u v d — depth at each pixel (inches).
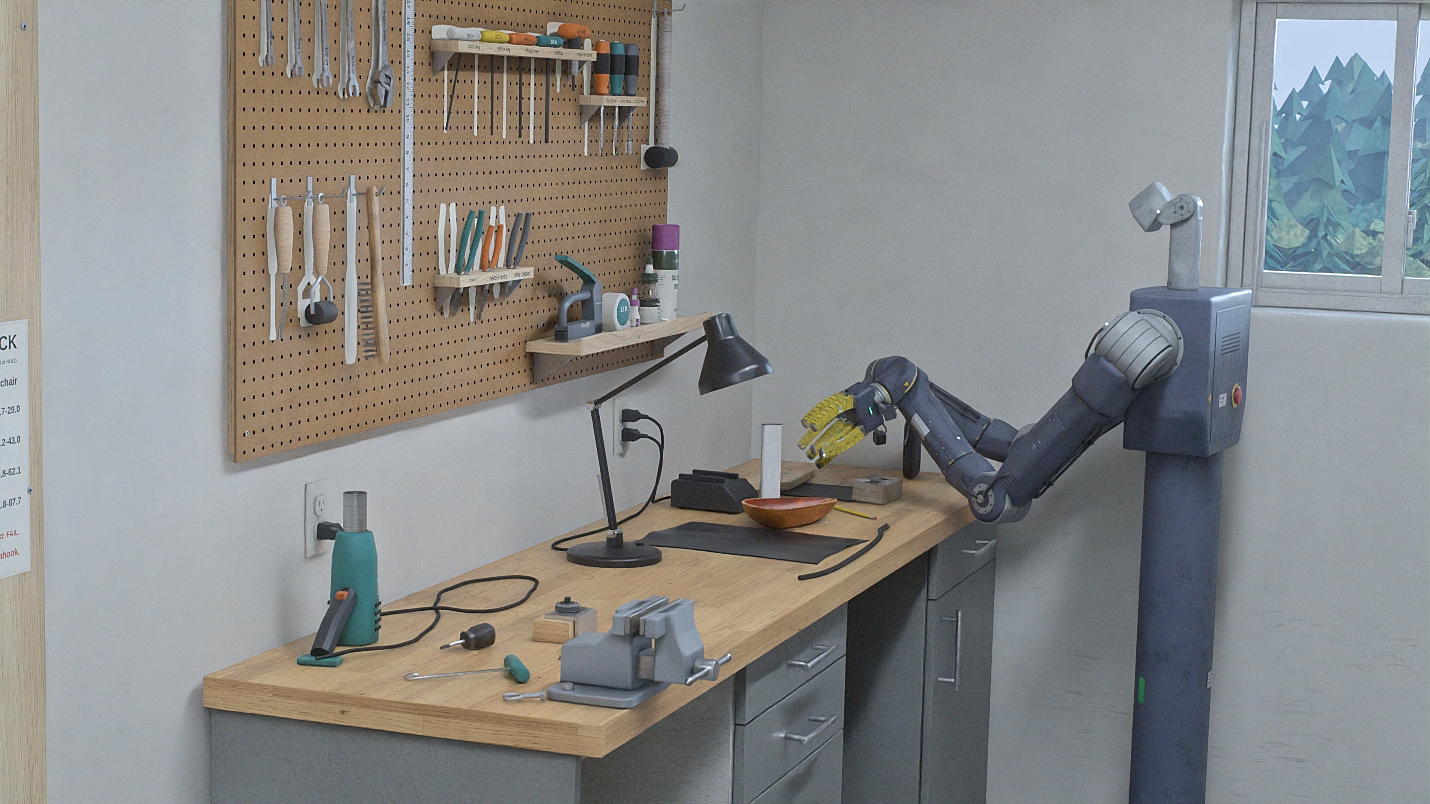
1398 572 195.89
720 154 202.01
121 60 119.00
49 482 115.74
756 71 209.24
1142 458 202.31
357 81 140.10
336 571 136.49
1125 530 203.53
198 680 129.71
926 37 204.81
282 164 132.69
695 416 200.61
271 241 132.12
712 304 202.67
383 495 148.57
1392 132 197.46
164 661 126.41
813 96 208.98
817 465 197.16
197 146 126.03
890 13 205.69
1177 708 181.01
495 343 160.46
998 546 207.66
